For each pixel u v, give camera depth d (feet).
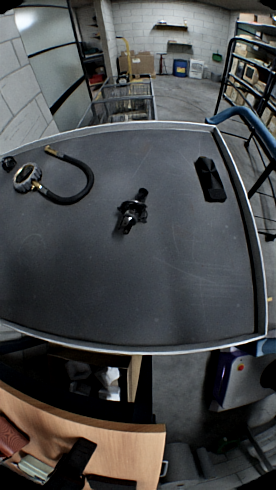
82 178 0.971
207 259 0.754
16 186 0.888
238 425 1.819
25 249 0.824
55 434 0.373
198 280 0.723
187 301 0.693
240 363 1.986
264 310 0.592
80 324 0.677
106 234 0.826
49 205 0.917
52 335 0.658
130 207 0.751
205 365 2.762
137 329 0.663
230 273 0.722
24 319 0.682
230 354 2.272
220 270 0.731
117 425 0.479
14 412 0.398
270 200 4.082
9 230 0.879
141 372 1.314
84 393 1.968
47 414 0.442
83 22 3.313
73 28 1.765
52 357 1.991
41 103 2.008
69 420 0.445
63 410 0.524
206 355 2.850
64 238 0.832
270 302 3.098
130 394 1.840
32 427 0.366
